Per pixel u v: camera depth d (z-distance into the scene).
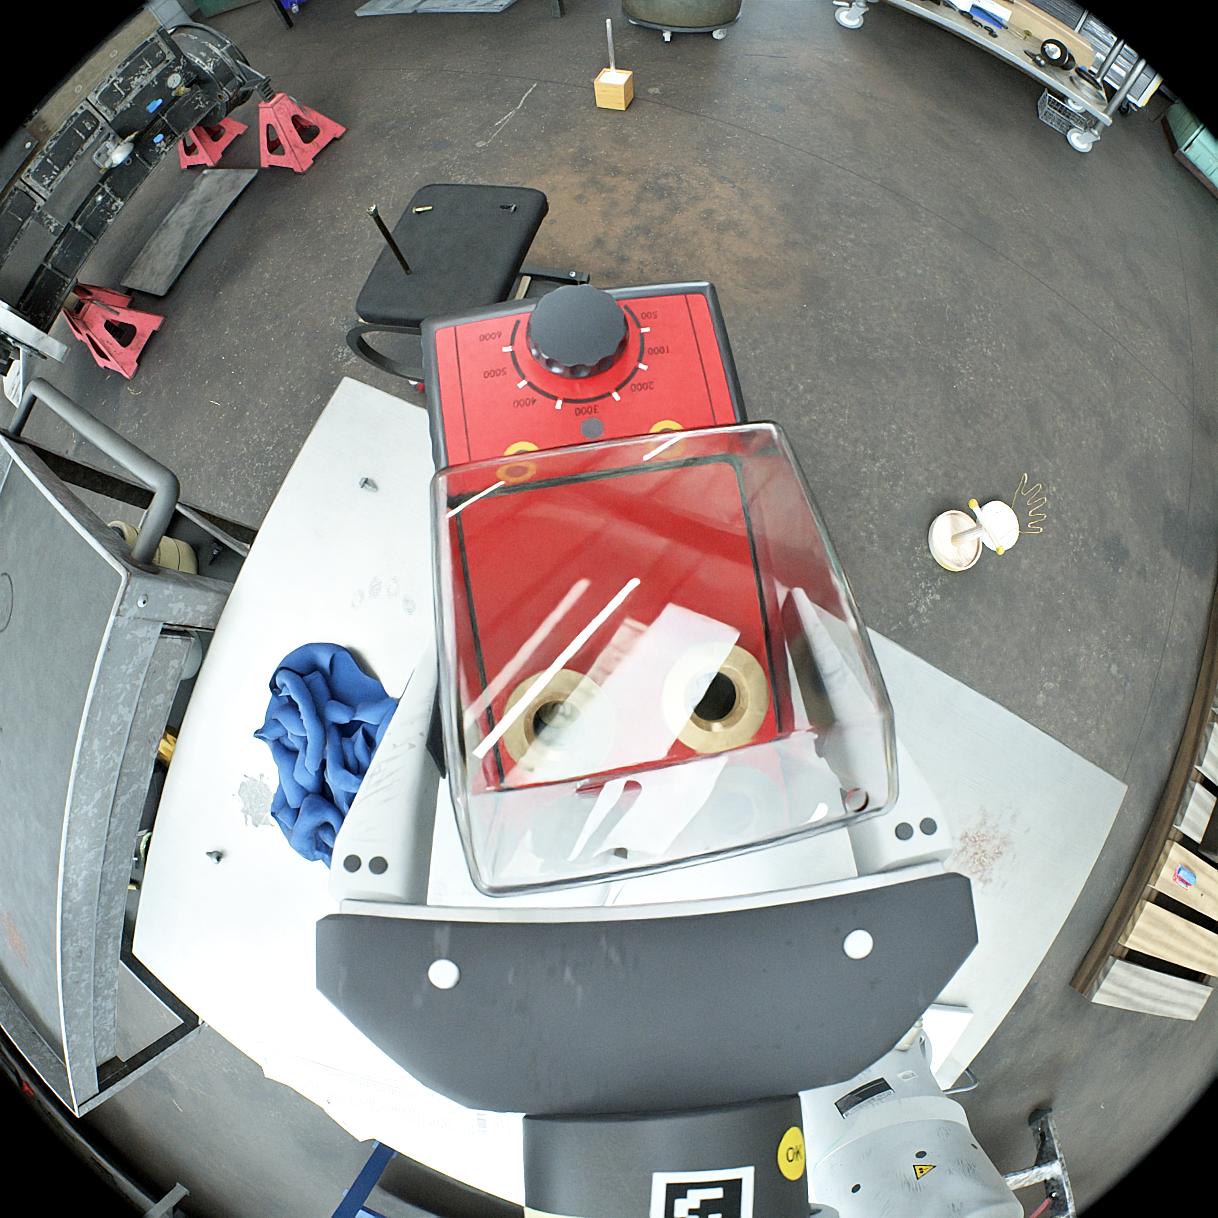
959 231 1.370
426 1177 1.199
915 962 0.091
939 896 0.101
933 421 1.323
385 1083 0.433
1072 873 0.414
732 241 1.398
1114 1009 1.109
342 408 0.494
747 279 1.384
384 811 0.125
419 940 0.100
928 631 1.280
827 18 1.506
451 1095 0.079
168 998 0.777
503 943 0.101
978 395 1.322
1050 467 1.293
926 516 1.304
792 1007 0.089
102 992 0.481
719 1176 0.060
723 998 0.091
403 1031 0.087
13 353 1.030
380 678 0.469
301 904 0.455
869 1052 0.080
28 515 0.488
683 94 1.469
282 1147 1.224
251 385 1.447
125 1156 1.215
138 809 0.527
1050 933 0.410
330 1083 0.434
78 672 0.461
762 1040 0.085
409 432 0.487
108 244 1.614
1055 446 1.297
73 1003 0.386
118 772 0.448
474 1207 1.178
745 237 1.398
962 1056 0.402
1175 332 1.298
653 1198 0.057
